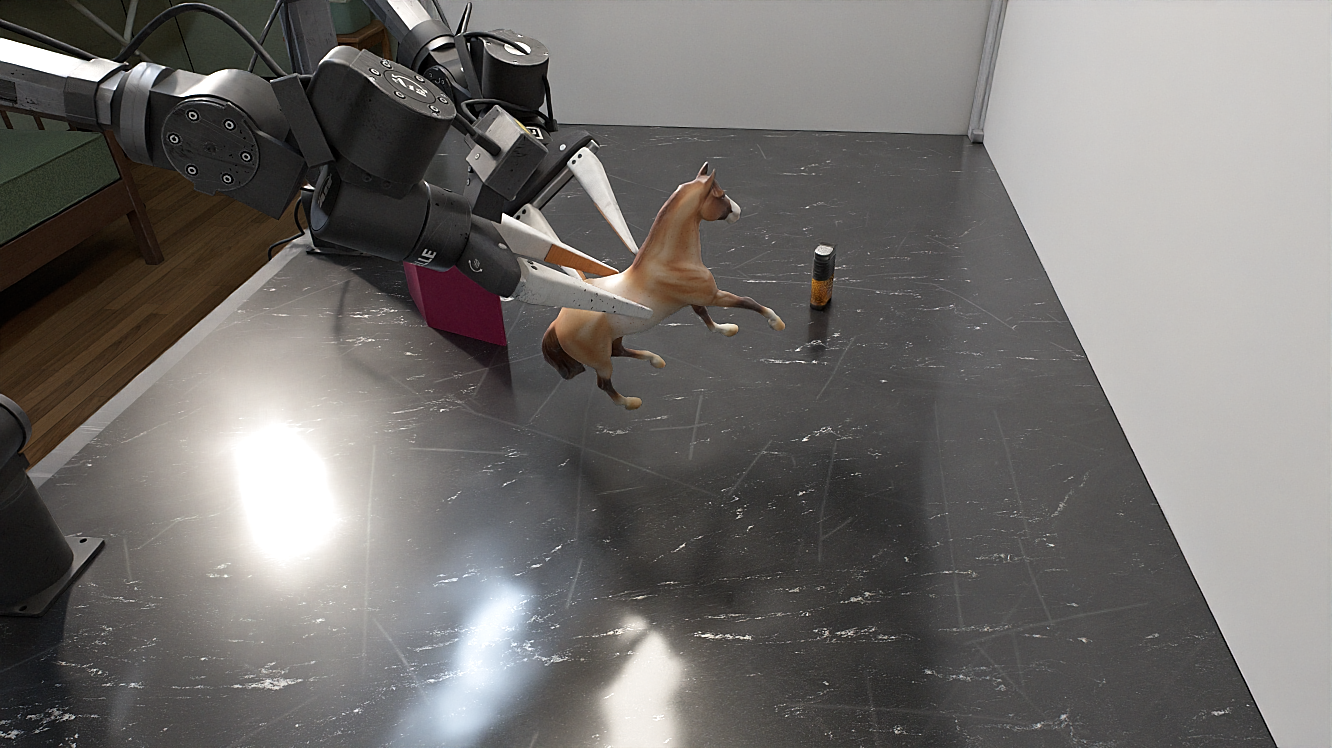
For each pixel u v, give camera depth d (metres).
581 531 0.702
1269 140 0.586
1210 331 0.649
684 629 0.618
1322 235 0.522
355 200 0.498
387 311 1.008
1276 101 0.581
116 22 3.614
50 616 0.637
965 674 0.583
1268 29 0.596
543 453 0.786
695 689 0.576
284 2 0.945
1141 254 0.783
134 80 0.460
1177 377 0.698
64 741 0.552
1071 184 0.987
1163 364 0.724
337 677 0.589
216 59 3.999
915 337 0.941
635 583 0.655
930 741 0.542
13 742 0.552
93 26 3.497
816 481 0.748
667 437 0.802
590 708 0.566
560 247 0.646
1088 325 0.904
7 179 2.253
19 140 2.459
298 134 0.472
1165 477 0.708
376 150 0.479
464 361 0.916
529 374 0.893
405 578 0.663
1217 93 0.662
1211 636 0.605
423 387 0.877
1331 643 0.490
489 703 0.570
